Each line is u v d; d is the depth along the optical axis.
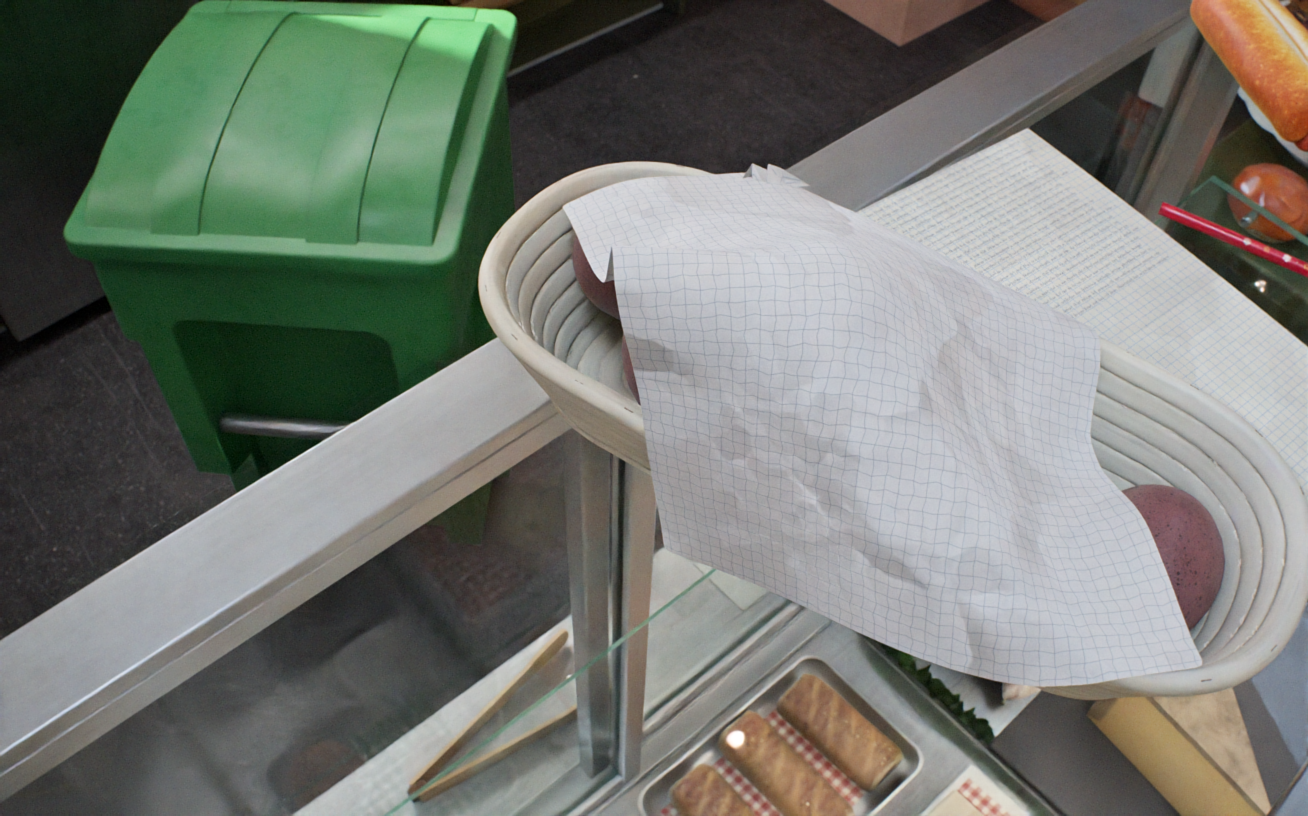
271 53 1.498
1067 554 0.427
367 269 1.355
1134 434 0.488
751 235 0.465
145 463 2.050
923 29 3.030
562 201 0.532
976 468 0.416
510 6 2.716
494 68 1.583
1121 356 0.480
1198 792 0.686
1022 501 0.434
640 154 2.659
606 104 2.767
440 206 1.385
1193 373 0.581
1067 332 0.482
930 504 0.403
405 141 1.403
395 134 1.408
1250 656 0.396
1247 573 0.444
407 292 1.407
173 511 1.992
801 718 1.103
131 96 1.427
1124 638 0.401
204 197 1.356
